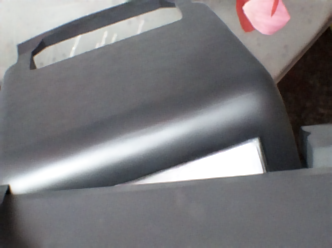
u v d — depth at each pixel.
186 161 0.153
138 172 0.150
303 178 0.122
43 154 0.151
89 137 0.151
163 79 0.165
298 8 0.292
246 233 0.106
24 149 0.153
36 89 0.187
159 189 0.123
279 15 0.291
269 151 0.152
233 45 0.173
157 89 0.160
